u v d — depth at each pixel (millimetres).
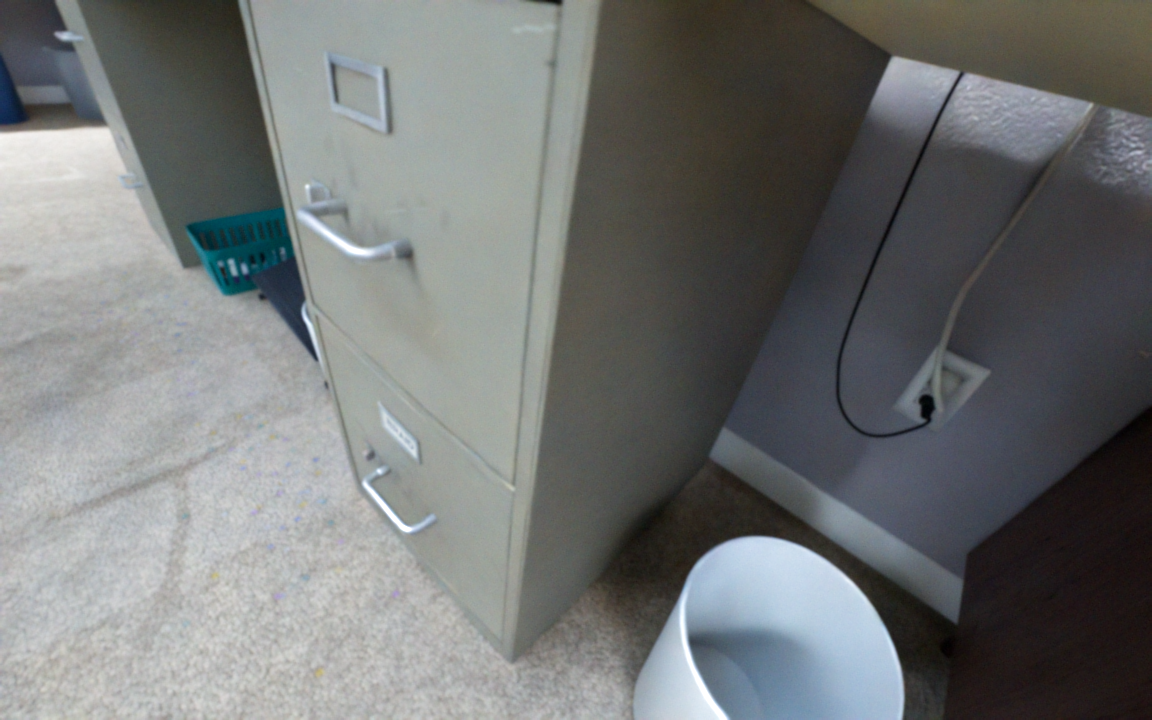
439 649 576
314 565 631
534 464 313
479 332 292
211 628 543
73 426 731
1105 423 493
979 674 456
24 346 853
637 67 184
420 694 532
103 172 1586
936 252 542
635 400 395
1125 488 420
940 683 630
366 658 552
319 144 336
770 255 487
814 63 316
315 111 320
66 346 872
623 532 648
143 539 611
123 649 507
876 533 743
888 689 387
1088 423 504
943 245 534
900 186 539
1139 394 463
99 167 1618
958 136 481
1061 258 464
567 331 253
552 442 313
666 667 430
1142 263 423
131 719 459
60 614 520
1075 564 424
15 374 794
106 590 551
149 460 709
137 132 943
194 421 785
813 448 769
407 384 406
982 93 453
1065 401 511
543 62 179
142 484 674
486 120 213
